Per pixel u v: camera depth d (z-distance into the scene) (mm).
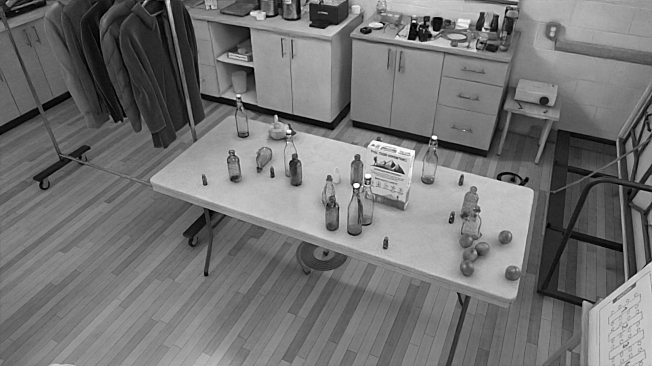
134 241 3086
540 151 3664
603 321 1757
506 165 3735
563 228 2888
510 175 3628
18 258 2967
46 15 2405
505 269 1892
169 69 2580
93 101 2631
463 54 3346
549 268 2428
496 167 3714
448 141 3819
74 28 2414
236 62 4200
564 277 2801
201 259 2952
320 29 3706
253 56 4037
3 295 2728
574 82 3675
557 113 3472
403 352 2414
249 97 4443
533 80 3807
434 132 3829
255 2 4120
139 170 3729
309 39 3703
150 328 2544
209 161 2528
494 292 1799
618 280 2775
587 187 2077
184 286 2778
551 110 3509
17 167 3781
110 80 2538
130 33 2246
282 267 2893
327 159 2532
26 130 4252
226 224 3211
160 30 2468
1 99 4049
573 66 3613
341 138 4081
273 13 3940
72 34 2424
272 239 3090
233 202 2250
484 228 2087
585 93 3684
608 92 3605
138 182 3289
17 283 2801
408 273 1942
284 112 4331
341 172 2436
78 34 2438
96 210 3341
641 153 3112
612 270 2839
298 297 2707
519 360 2367
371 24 3751
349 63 4129
